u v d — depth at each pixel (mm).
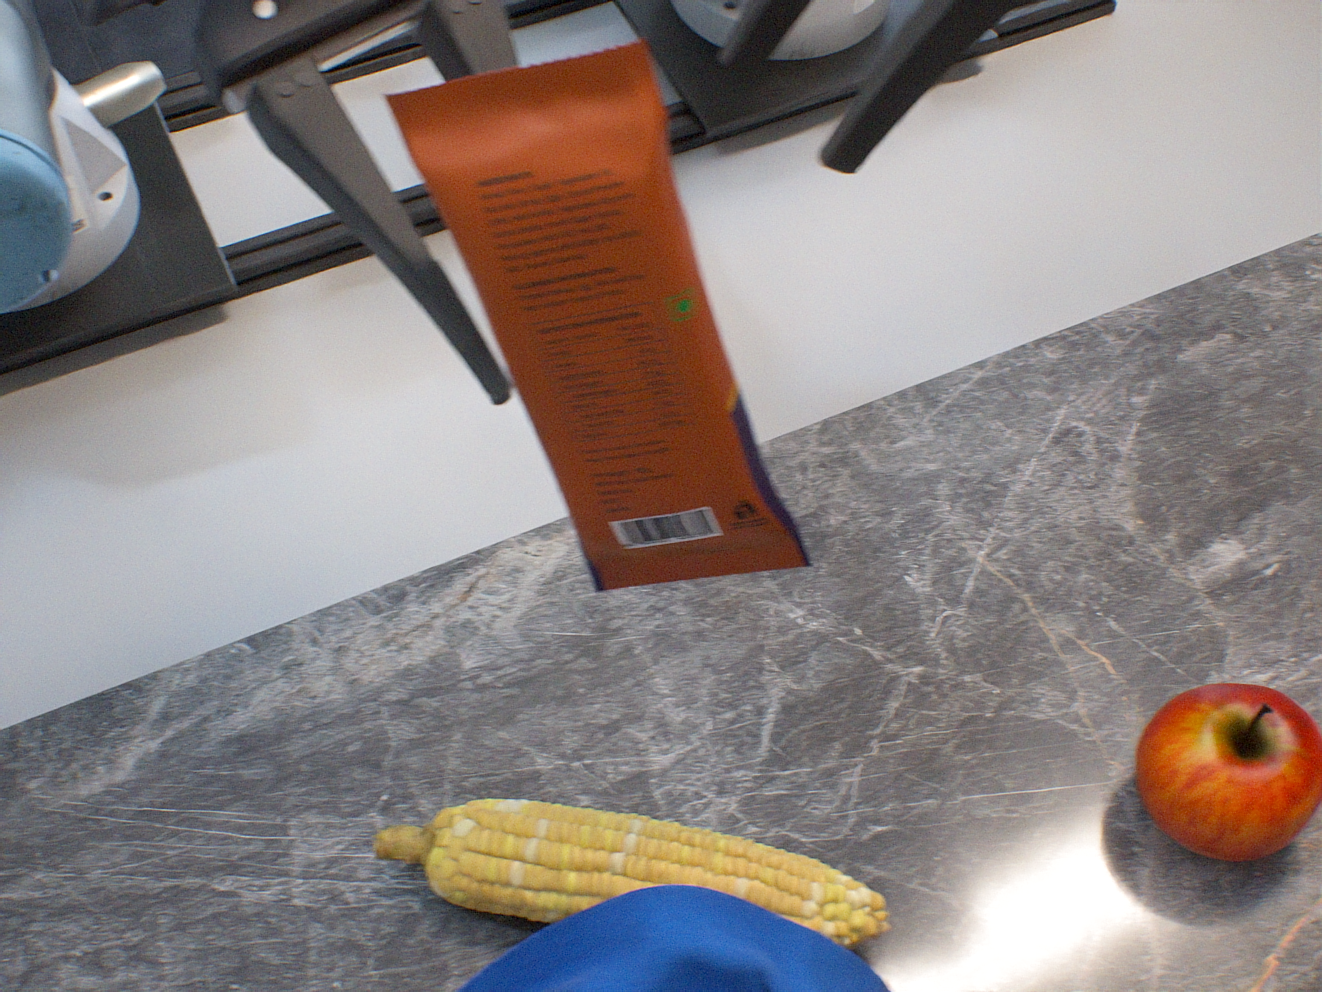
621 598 791
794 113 974
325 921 702
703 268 911
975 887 712
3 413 853
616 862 668
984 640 779
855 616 786
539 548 806
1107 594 794
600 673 768
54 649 777
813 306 896
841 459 837
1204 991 688
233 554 806
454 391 863
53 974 689
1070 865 718
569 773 740
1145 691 765
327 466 836
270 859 717
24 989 685
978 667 771
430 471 834
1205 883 714
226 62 518
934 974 691
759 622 784
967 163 957
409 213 904
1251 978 691
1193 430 848
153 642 779
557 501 825
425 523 817
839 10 948
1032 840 724
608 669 770
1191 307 894
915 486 828
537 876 668
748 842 684
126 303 859
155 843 721
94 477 831
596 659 772
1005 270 911
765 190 944
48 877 712
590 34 1016
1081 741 751
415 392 862
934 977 690
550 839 674
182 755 744
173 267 873
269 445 843
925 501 823
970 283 906
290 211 933
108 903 706
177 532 813
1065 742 750
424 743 748
